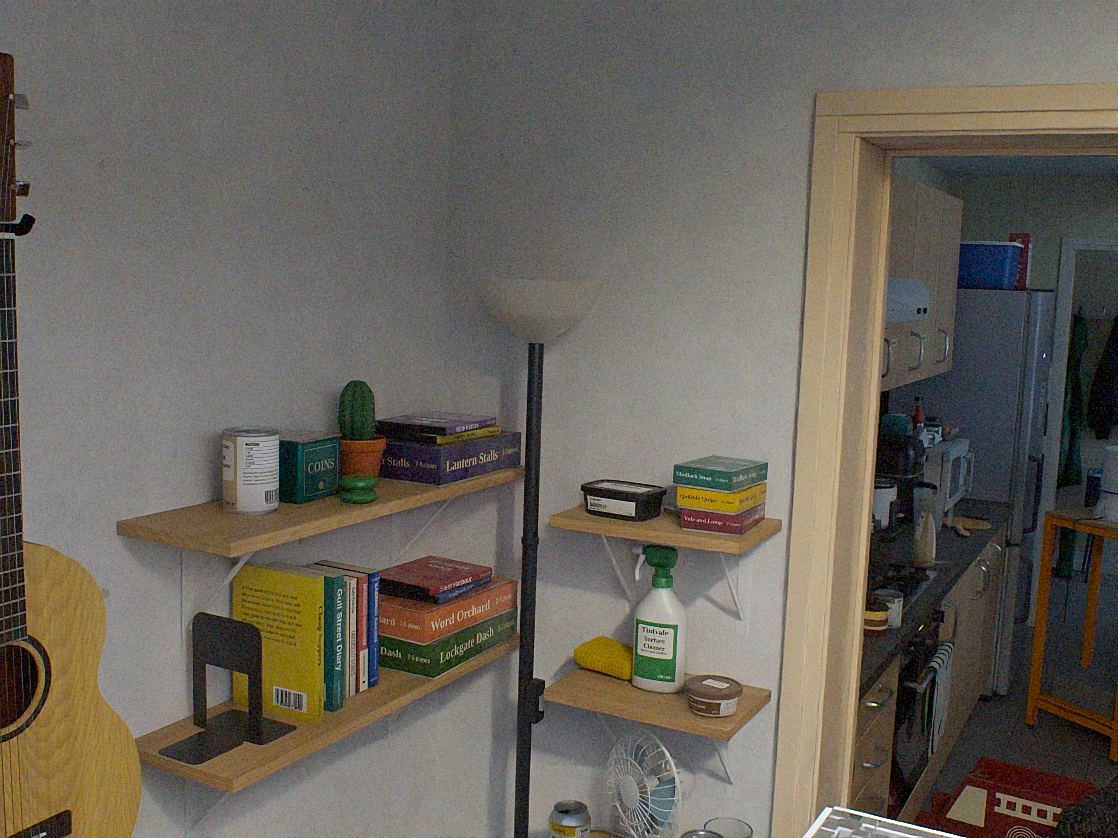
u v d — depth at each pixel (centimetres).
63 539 141.3
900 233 387.7
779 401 182.2
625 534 174.7
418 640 180.1
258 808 177.1
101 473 145.5
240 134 161.4
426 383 206.9
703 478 171.2
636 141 189.5
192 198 154.8
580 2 191.9
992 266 494.0
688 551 191.9
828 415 177.6
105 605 147.9
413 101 195.9
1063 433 734.9
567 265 197.6
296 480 162.2
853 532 190.4
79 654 132.0
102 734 136.1
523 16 197.2
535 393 187.3
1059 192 600.7
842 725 196.3
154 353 151.4
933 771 384.5
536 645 207.6
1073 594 694.3
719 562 189.5
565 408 200.4
